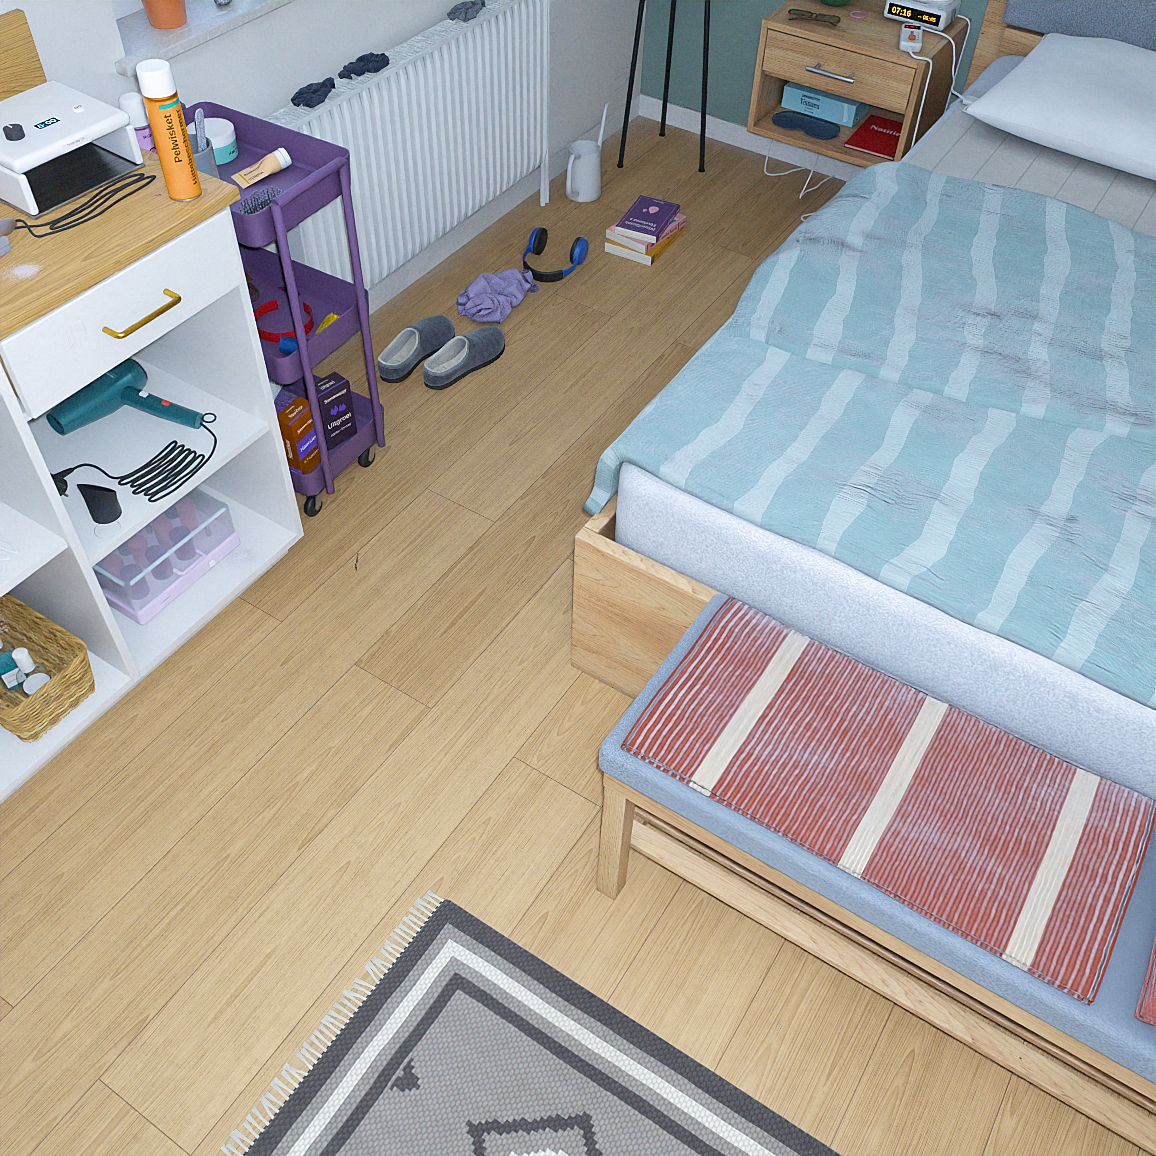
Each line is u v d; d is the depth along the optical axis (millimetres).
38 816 1966
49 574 1960
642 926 1856
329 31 2436
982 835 1463
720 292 3099
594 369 2855
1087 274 2158
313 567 2376
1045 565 1666
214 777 2027
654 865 1931
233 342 2004
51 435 2075
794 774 1516
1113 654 1559
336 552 2407
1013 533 1707
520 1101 1663
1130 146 2431
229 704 2135
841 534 1704
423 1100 1660
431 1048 1711
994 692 1662
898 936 1434
